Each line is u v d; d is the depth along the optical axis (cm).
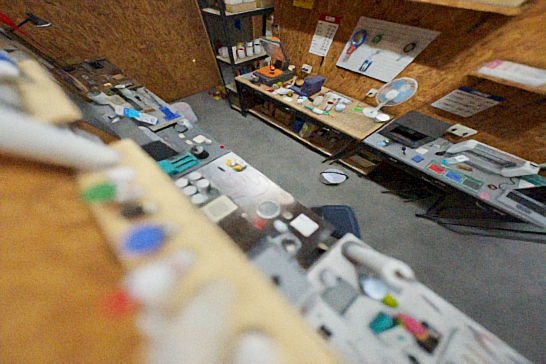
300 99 136.9
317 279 63.2
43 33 135.9
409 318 53.2
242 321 25.8
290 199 86.8
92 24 147.1
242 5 118.1
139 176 41.0
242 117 243.0
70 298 20.8
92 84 135.6
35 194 29.6
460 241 146.4
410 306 58.7
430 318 56.9
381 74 116.2
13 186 28.0
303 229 77.7
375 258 52.8
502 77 73.0
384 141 117.4
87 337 18.9
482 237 148.4
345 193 172.9
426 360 51.3
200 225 34.2
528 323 115.8
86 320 20.1
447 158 113.3
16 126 25.0
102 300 23.0
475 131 106.5
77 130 66.9
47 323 17.7
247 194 88.4
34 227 24.8
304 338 24.8
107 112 120.7
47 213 28.2
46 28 134.7
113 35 160.8
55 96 42.0
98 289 23.8
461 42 82.5
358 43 108.4
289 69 160.5
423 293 60.8
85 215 33.5
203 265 30.1
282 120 206.6
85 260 26.0
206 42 217.1
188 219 34.9
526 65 75.4
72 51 154.0
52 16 131.5
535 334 112.7
